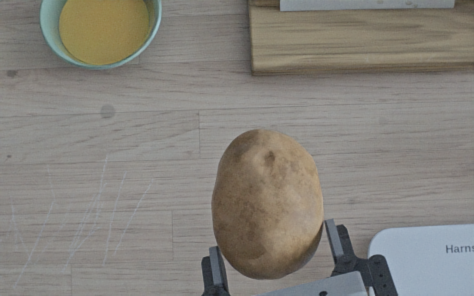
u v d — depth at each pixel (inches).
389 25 32.91
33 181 32.24
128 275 31.48
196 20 33.57
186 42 33.38
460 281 30.66
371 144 32.49
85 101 32.89
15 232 31.82
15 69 33.19
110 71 33.14
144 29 32.51
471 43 32.76
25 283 31.42
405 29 32.88
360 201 32.03
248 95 32.91
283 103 32.84
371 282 25.08
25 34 33.49
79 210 32.00
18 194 32.13
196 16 33.60
